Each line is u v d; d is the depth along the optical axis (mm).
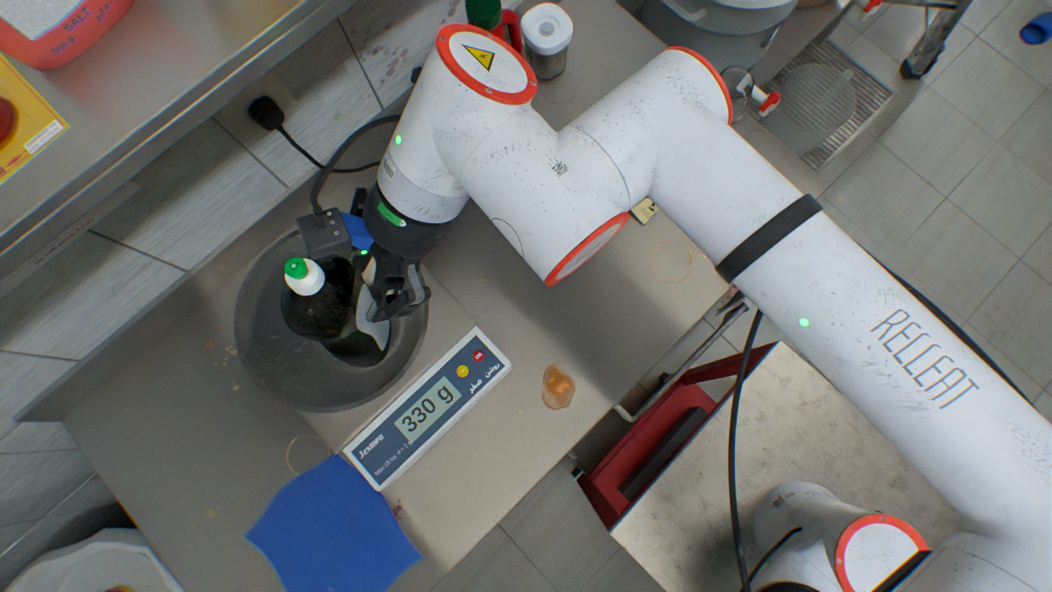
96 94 396
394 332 825
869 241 1845
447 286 937
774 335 1776
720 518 864
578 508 1662
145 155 395
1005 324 1777
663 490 874
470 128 383
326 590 830
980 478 324
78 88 397
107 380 902
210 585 834
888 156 1915
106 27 402
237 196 823
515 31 837
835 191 1887
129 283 791
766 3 969
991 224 1855
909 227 1855
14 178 381
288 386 734
